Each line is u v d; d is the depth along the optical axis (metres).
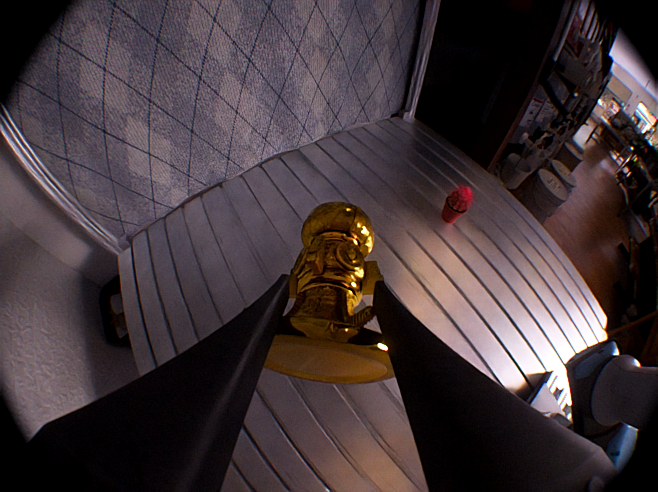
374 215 0.504
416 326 0.062
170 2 0.168
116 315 0.648
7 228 0.217
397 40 0.476
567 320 0.371
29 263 0.310
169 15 0.188
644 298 0.760
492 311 0.395
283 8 0.288
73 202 0.281
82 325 0.498
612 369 0.108
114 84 0.220
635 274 0.947
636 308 0.822
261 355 0.057
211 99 0.374
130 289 0.401
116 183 0.357
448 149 0.647
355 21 0.387
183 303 0.395
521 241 0.481
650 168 1.108
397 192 0.542
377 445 0.285
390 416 0.310
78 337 0.451
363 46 0.460
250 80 0.397
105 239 0.384
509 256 0.459
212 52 0.298
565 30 0.207
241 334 0.052
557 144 0.952
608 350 0.134
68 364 0.347
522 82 0.420
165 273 0.425
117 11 0.119
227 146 0.487
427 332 0.059
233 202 0.520
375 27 0.416
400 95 0.680
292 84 0.453
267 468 0.259
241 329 0.054
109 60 0.180
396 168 0.585
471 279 0.431
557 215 1.616
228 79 0.364
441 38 0.731
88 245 0.563
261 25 0.305
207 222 0.491
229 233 0.476
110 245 0.410
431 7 0.377
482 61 0.969
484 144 0.671
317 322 0.076
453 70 0.948
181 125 0.380
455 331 0.379
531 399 0.287
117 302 0.643
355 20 0.384
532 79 0.386
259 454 0.272
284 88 0.454
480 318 0.399
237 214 0.502
